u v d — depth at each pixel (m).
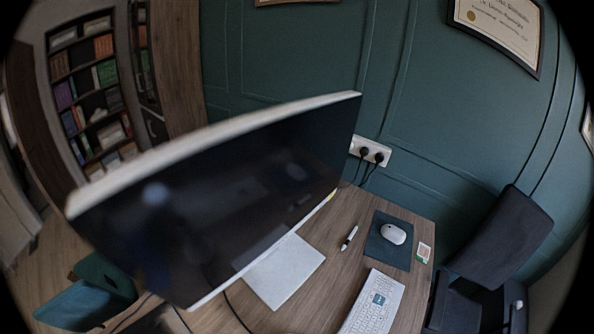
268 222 0.327
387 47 0.499
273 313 0.379
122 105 1.439
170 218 0.160
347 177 0.886
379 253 0.529
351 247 0.554
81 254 0.806
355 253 0.536
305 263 0.496
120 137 1.559
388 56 0.515
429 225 0.618
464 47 0.323
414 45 0.438
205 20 0.880
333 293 0.430
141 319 0.272
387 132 0.656
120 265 0.122
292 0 0.561
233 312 0.365
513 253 0.301
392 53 0.501
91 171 1.293
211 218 0.209
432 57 0.420
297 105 0.261
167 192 0.147
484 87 0.337
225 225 0.236
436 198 0.633
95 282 0.443
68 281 0.535
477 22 0.233
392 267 0.486
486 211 0.481
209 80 1.144
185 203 0.169
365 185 0.836
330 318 0.371
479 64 0.313
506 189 0.332
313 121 0.283
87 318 0.215
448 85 0.430
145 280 0.155
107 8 0.687
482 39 0.252
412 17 0.381
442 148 0.542
